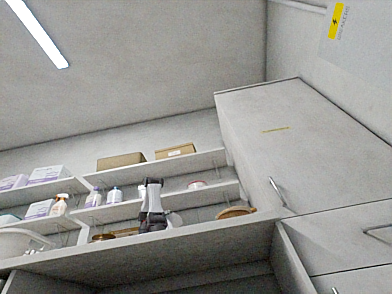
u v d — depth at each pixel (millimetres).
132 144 2229
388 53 781
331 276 661
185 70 2116
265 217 768
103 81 2092
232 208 838
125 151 2162
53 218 1410
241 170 1410
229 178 1692
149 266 1009
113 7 1654
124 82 2129
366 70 891
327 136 1107
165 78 2153
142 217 1226
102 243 798
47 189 1721
